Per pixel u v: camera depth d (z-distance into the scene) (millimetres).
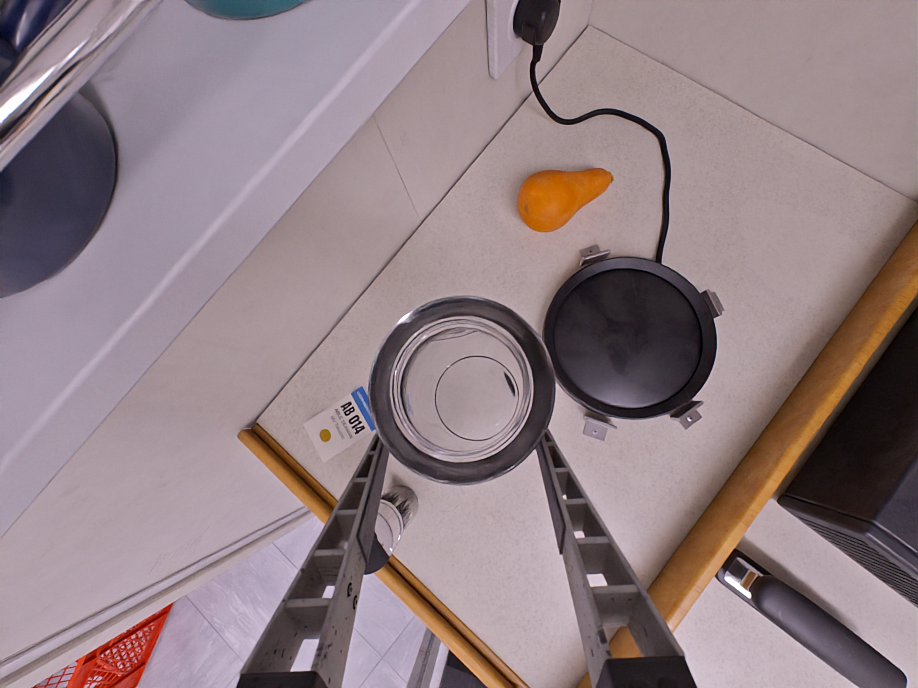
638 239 434
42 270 104
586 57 480
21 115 67
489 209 459
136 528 395
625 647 343
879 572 329
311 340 438
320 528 1140
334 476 425
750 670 354
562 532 119
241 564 1147
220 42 117
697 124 450
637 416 381
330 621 96
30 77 66
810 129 421
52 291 108
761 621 360
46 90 68
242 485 541
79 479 291
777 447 350
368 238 399
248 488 565
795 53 375
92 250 109
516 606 384
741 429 389
